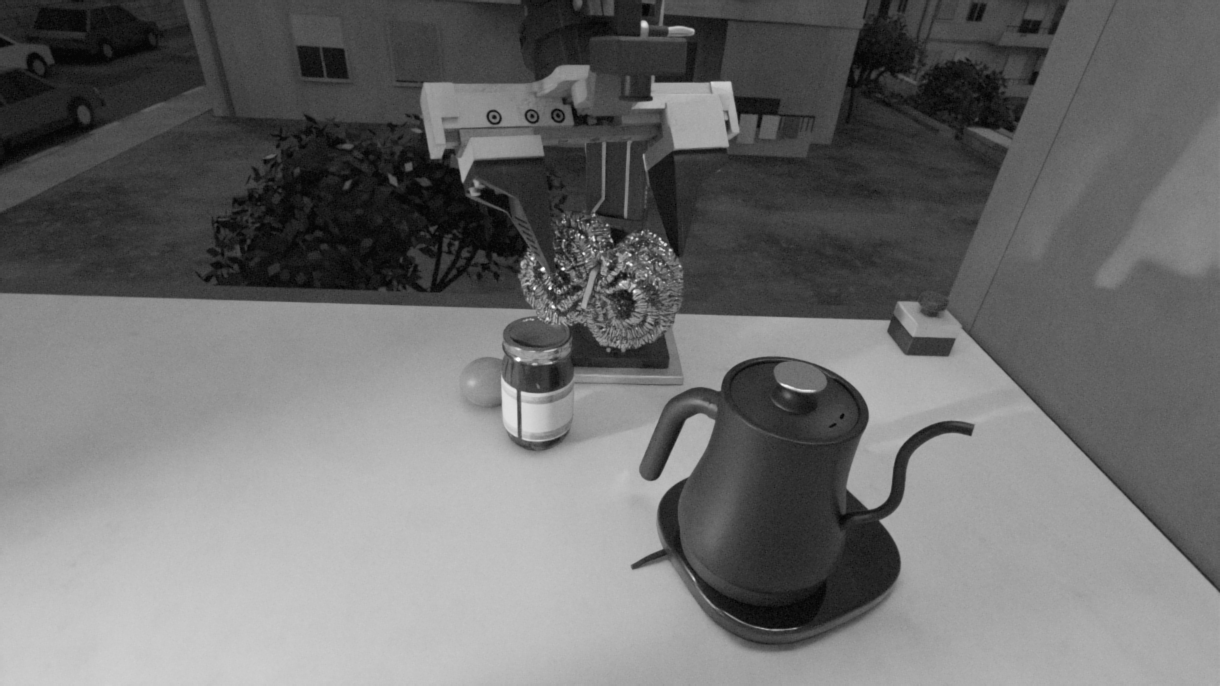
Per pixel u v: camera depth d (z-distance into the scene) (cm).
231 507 61.0
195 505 60.9
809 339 94.8
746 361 52.8
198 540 57.6
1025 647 54.3
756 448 46.4
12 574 53.5
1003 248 226.0
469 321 92.4
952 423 42.8
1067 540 64.8
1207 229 154.5
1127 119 177.3
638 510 64.2
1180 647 55.3
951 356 93.5
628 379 81.6
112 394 73.5
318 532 59.2
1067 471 73.8
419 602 53.9
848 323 99.7
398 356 83.8
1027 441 77.9
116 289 229.0
